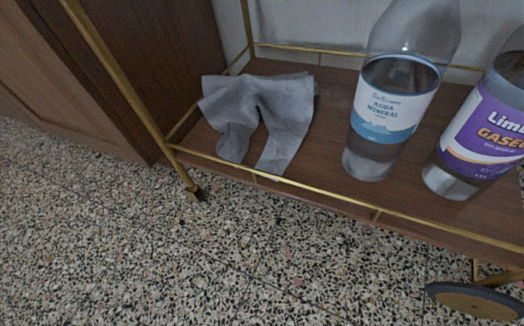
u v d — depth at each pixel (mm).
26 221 685
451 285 374
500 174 302
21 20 347
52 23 366
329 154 451
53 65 415
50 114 643
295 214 601
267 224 594
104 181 741
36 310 532
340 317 460
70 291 550
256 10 646
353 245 539
